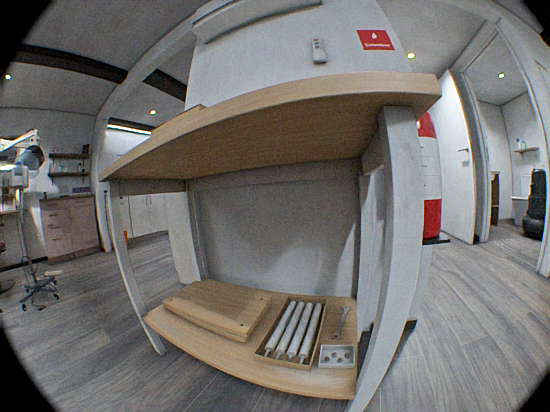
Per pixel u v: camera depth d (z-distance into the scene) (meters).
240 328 0.431
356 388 0.219
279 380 0.279
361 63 0.550
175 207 1.115
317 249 0.685
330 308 0.567
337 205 0.647
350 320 0.482
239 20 0.638
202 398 0.306
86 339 0.304
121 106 1.619
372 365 0.191
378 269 0.615
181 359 0.473
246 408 0.297
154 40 0.945
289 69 0.646
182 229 1.110
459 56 0.873
